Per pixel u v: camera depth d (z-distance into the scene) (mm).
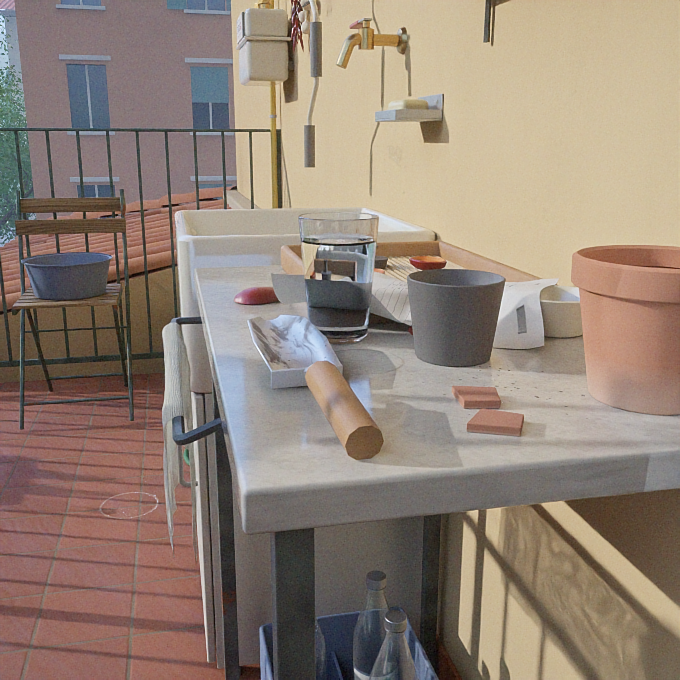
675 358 544
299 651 489
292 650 488
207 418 1331
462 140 1214
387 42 1466
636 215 772
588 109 849
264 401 592
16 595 1749
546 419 556
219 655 1456
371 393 611
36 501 2199
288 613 480
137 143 3027
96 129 2966
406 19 1456
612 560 851
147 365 3404
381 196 1695
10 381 3291
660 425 545
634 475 500
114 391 3148
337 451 498
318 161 2378
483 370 672
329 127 2192
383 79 1630
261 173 3841
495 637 1193
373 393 611
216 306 923
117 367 3377
